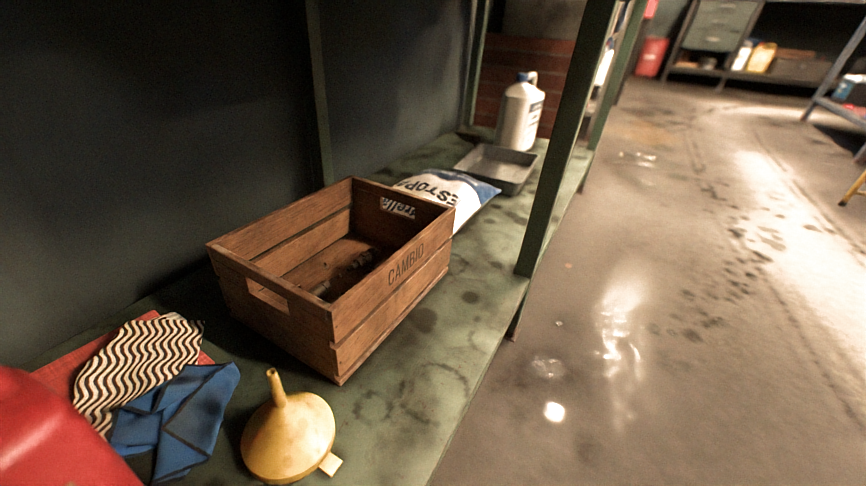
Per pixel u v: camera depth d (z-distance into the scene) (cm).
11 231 52.7
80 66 53.3
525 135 141.7
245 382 55.3
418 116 145.1
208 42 67.5
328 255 81.5
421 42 129.5
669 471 66.8
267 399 53.2
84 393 51.1
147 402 49.2
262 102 81.6
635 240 134.1
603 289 109.6
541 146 156.2
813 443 72.5
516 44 165.4
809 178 196.1
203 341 61.4
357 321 52.8
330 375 55.4
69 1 50.1
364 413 52.1
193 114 69.4
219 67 70.8
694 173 194.2
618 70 137.3
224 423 49.9
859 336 98.1
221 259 56.5
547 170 66.3
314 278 74.6
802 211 161.4
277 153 89.9
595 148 154.2
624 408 77.0
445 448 49.2
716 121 294.0
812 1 360.8
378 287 54.7
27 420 27.1
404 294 64.2
